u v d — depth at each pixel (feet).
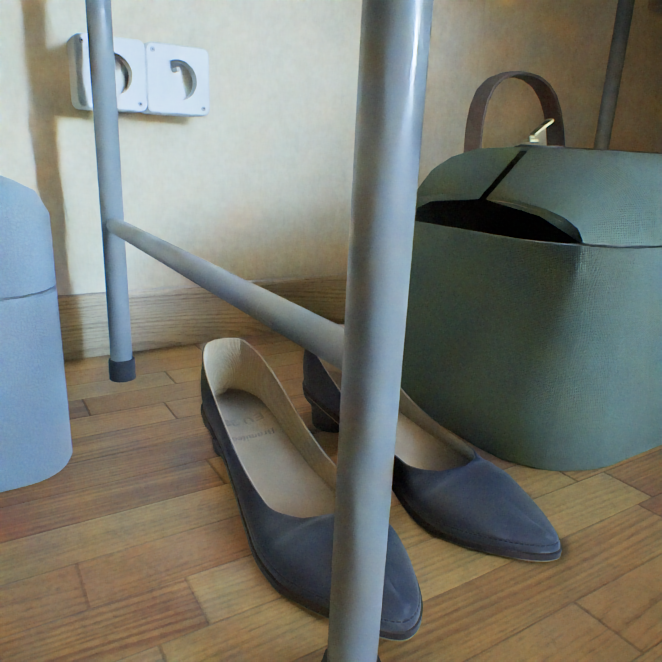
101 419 1.690
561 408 1.395
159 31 2.009
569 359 1.363
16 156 1.891
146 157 2.098
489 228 2.167
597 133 2.939
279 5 2.198
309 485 1.298
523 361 1.412
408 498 1.293
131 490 1.346
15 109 1.855
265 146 2.319
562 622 1.008
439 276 1.601
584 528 1.272
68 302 2.054
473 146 2.135
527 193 1.442
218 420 1.346
